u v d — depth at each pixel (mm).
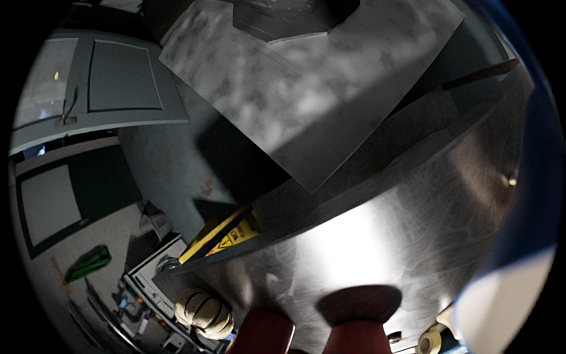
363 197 116
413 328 132
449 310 100
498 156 60
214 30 199
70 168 827
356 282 130
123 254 1251
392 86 164
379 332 118
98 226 1090
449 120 542
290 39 179
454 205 87
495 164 63
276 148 232
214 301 199
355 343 109
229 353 114
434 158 87
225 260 172
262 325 158
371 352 90
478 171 73
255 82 212
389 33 139
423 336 125
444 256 98
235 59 208
